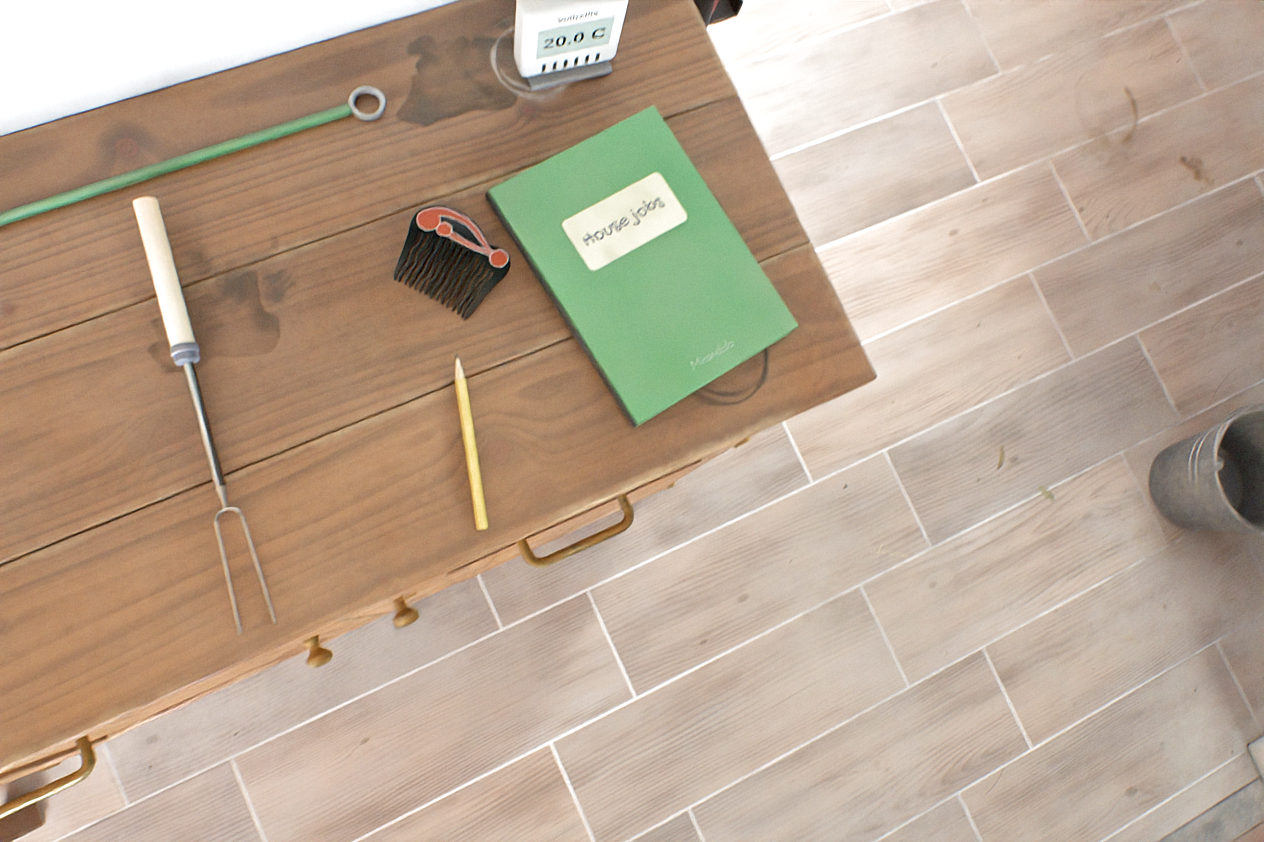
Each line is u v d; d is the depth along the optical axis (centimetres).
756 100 174.4
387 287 66.7
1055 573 168.7
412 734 144.5
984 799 159.1
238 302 64.6
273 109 67.4
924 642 162.0
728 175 73.1
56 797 134.4
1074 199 183.4
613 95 72.5
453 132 69.6
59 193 63.7
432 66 70.2
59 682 58.6
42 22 56.0
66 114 64.6
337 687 143.7
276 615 61.6
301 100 67.9
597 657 151.5
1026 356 175.4
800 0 179.9
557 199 68.7
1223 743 168.9
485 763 145.7
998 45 186.5
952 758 159.3
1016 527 168.9
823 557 161.4
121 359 62.6
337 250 66.5
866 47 180.8
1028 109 185.1
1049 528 170.1
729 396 69.9
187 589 60.9
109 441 61.6
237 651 60.8
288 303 65.2
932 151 179.4
